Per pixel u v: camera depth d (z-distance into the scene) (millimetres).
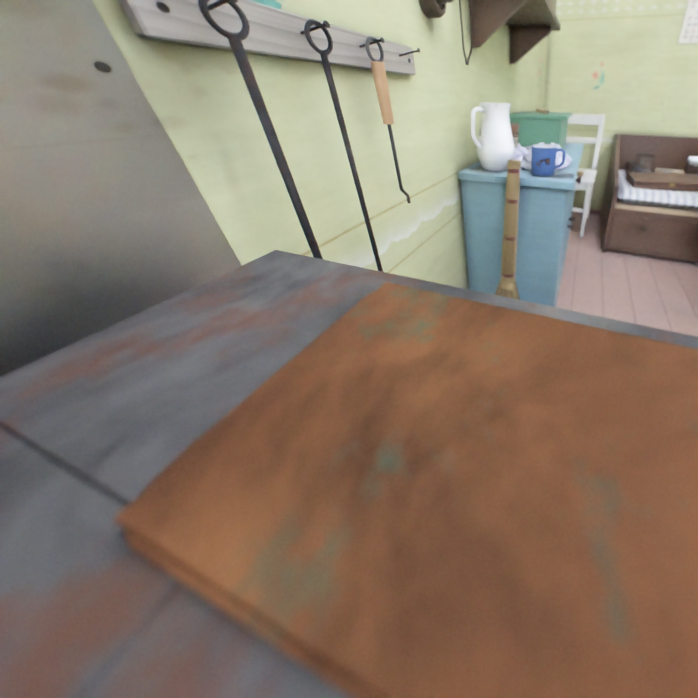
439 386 142
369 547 91
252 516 97
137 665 76
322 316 197
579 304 1359
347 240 475
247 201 324
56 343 214
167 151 256
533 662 73
